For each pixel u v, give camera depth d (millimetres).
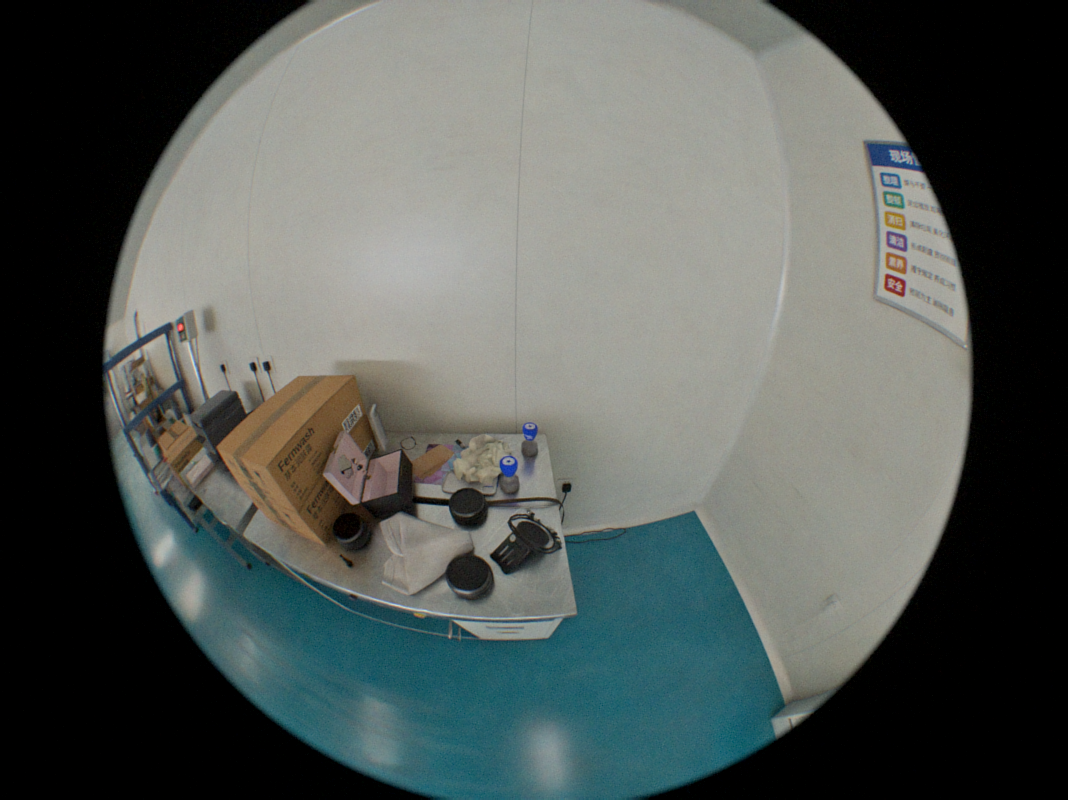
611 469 1002
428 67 304
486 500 564
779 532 599
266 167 307
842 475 365
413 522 448
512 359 753
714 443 1026
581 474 996
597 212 587
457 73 338
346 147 395
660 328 748
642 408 876
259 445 272
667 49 260
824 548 328
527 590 358
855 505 262
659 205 578
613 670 472
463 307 674
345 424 527
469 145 473
